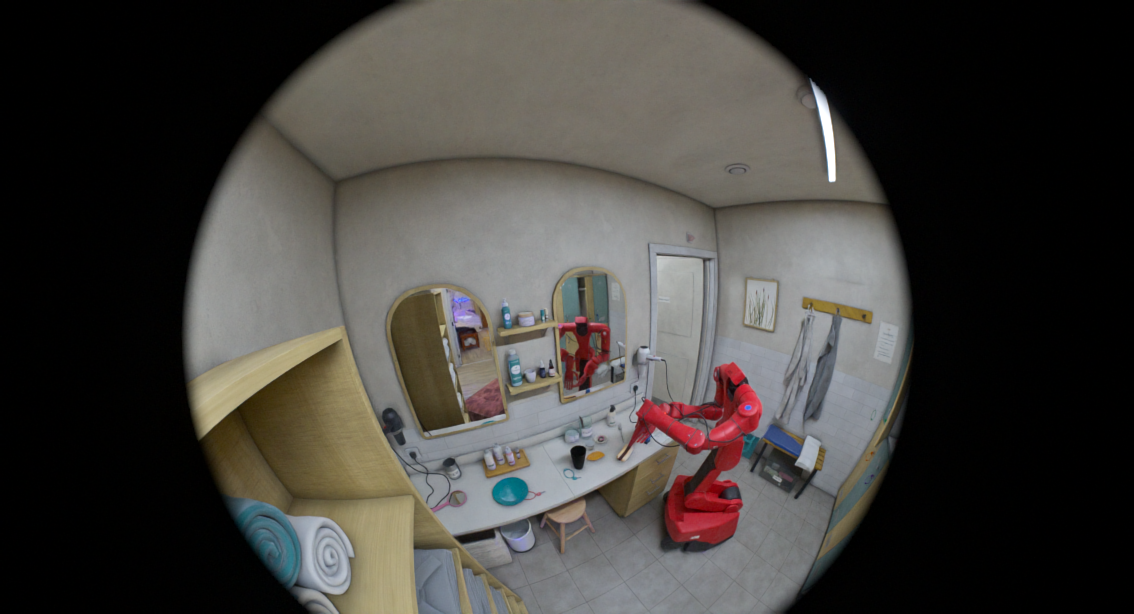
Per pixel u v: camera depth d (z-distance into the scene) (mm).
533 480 1080
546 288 1188
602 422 1532
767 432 1319
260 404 176
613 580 871
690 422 2386
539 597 798
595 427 1488
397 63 192
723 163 797
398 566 181
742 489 1237
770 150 486
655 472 1288
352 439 282
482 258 1022
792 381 1150
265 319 284
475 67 305
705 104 393
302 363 225
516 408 1275
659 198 1373
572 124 673
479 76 347
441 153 753
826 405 849
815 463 735
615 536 1236
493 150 834
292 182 307
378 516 271
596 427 1486
